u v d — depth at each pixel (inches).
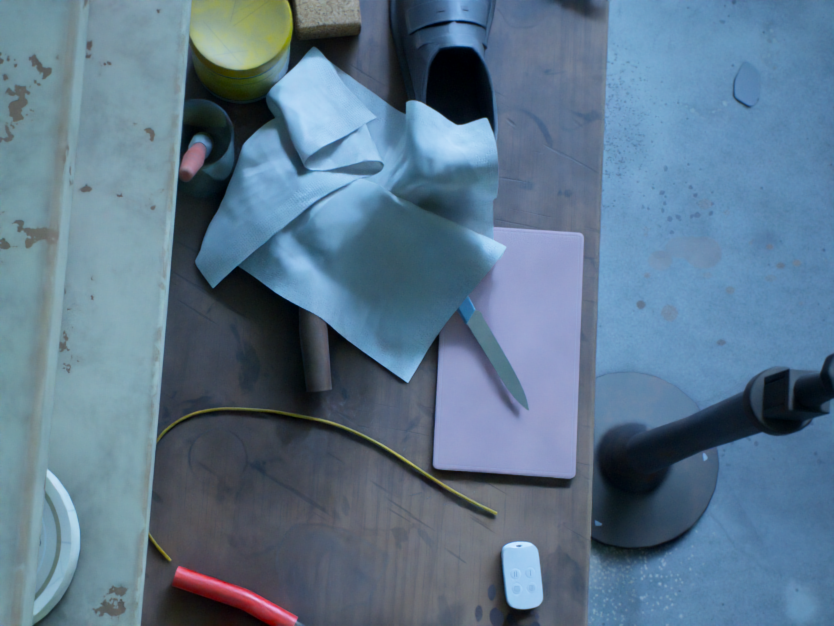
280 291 48.27
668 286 75.08
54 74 14.41
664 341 74.59
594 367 49.43
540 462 48.60
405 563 48.13
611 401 73.10
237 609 47.76
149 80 27.21
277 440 48.72
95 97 27.13
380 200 47.86
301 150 48.43
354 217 48.06
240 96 49.80
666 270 75.22
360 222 48.10
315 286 48.14
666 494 72.24
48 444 14.48
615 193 75.85
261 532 48.20
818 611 72.48
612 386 73.40
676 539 72.91
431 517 48.41
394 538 48.26
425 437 48.85
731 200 75.92
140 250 26.67
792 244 75.59
